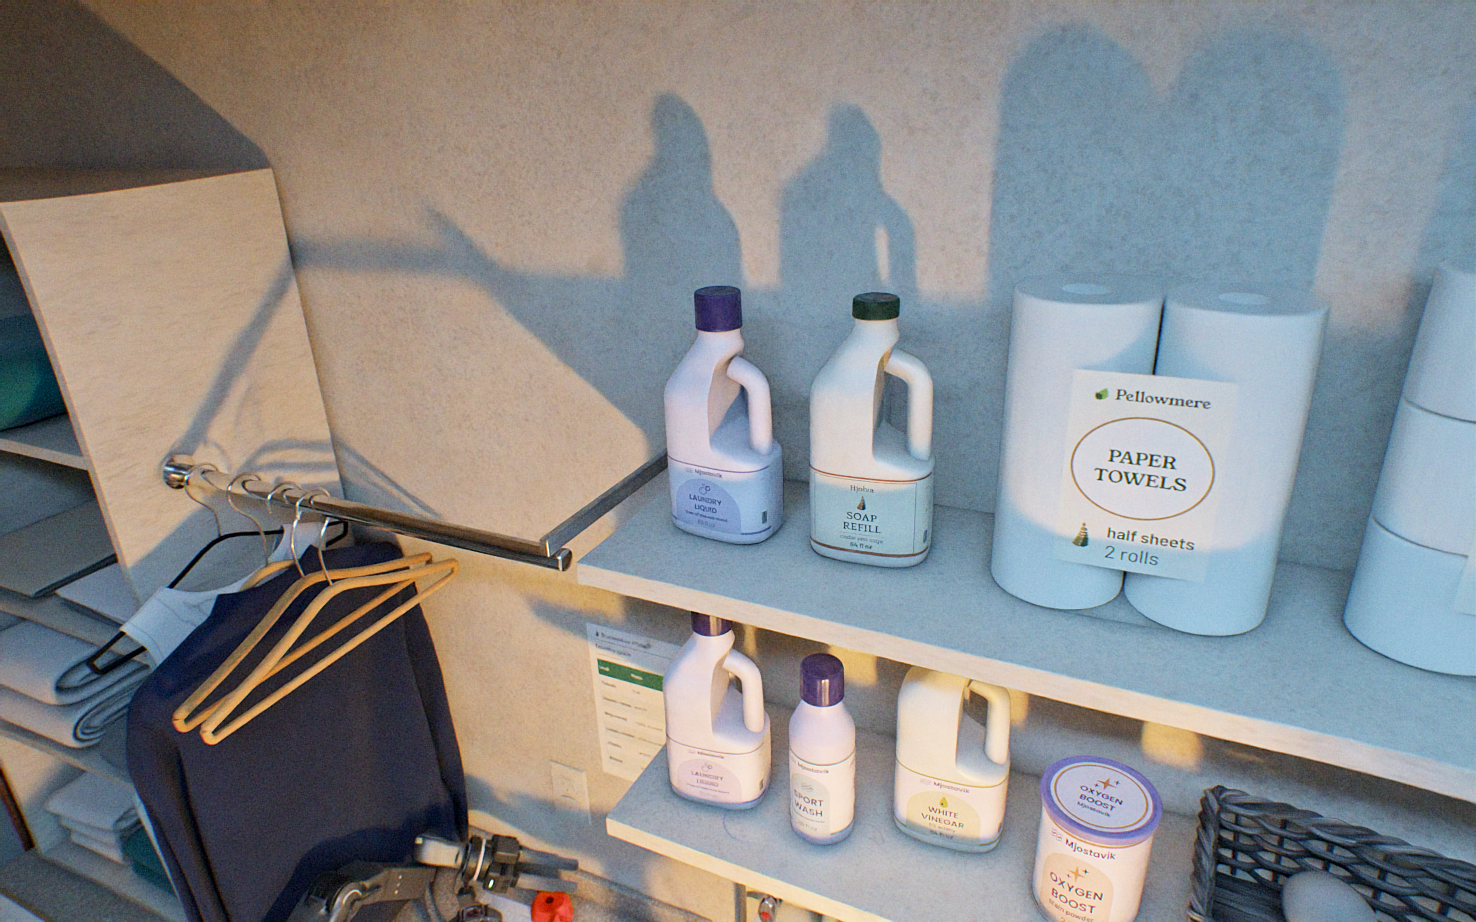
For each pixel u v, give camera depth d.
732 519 0.946
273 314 1.321
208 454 1.260
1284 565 0.877
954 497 1.023
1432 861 0.858
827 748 0.967
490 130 1.120
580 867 1.604
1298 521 0.869
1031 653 0.768
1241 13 0.744
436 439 1.366
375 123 1.196
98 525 1.596
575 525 0.963
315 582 1.258
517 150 1.113
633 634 1.331
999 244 0.901
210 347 1.240
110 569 1.427
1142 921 0.911
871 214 0.947
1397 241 0.754
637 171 1.050
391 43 1.137
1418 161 0.730
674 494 0.979
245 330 1.284
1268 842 0.924
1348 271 0.777
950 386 0.977
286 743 1.244
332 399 1.438
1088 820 0.858
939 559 0.917
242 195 1.249
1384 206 0.749
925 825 1.007
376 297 1.312
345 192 1.265
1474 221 0.730
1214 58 0.764
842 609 0.840
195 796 1.125
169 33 1.305
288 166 1.296
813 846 1.023
